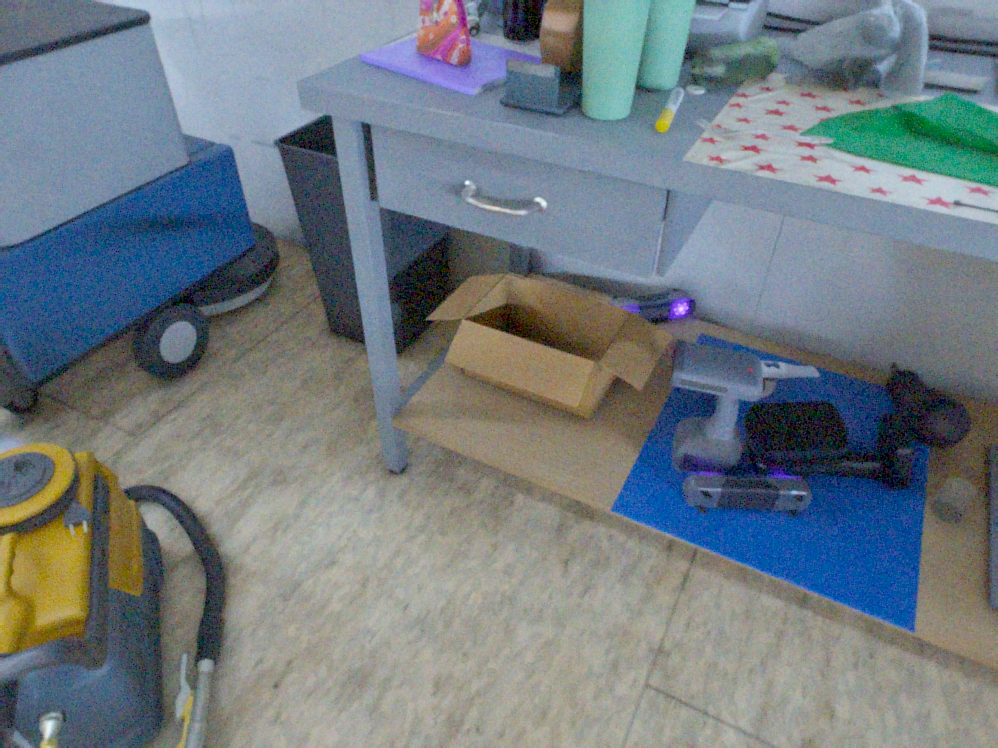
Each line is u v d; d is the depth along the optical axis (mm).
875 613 1098
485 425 1416
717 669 1214
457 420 1427
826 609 1302
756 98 950
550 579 1349
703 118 896
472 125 903
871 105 931
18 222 1317
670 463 1339
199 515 1464
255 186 2245
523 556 1389
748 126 873
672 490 1288
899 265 1439
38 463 1053
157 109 1502
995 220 688
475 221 1030
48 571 969
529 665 1218
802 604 1310
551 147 867
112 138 1432
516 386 1357
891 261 1442
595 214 927
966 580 1145
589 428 1411
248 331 1953
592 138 844
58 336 1455
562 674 1206
